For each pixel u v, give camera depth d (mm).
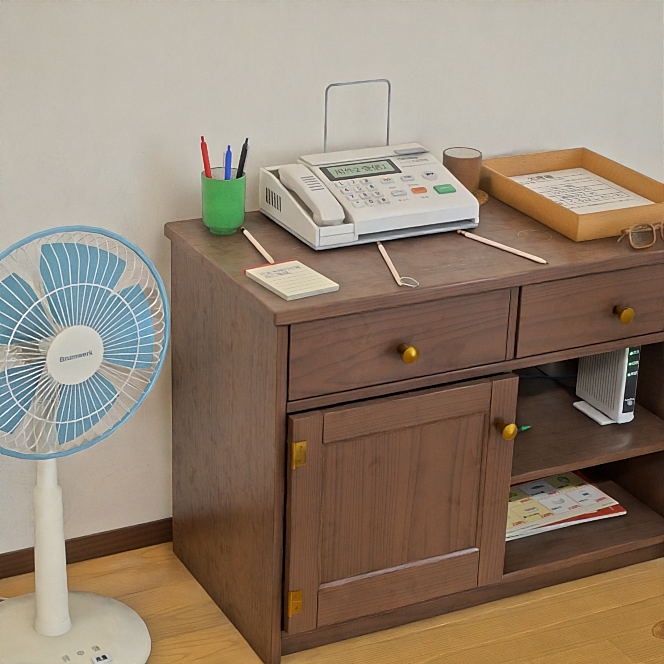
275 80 2781
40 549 2576
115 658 2606
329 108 2848
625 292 2702
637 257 2668
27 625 2655
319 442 2504
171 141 2734
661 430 2922
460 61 2935
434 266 2582
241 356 2555
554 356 2684
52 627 2623
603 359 2925
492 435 2657
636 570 2968
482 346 2605
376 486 2593
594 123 3121
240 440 2611
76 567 2919
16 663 2575
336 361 2487
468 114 2983
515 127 3041
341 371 2498
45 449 2516
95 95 2644
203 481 2785
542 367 3158
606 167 2991
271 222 2749
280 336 2425
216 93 2740
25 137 2616
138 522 2972
